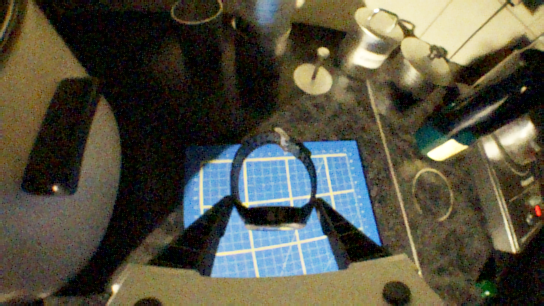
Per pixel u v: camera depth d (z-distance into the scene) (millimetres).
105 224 96
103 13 159
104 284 85
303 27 356
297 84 295
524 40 549
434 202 326
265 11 182
